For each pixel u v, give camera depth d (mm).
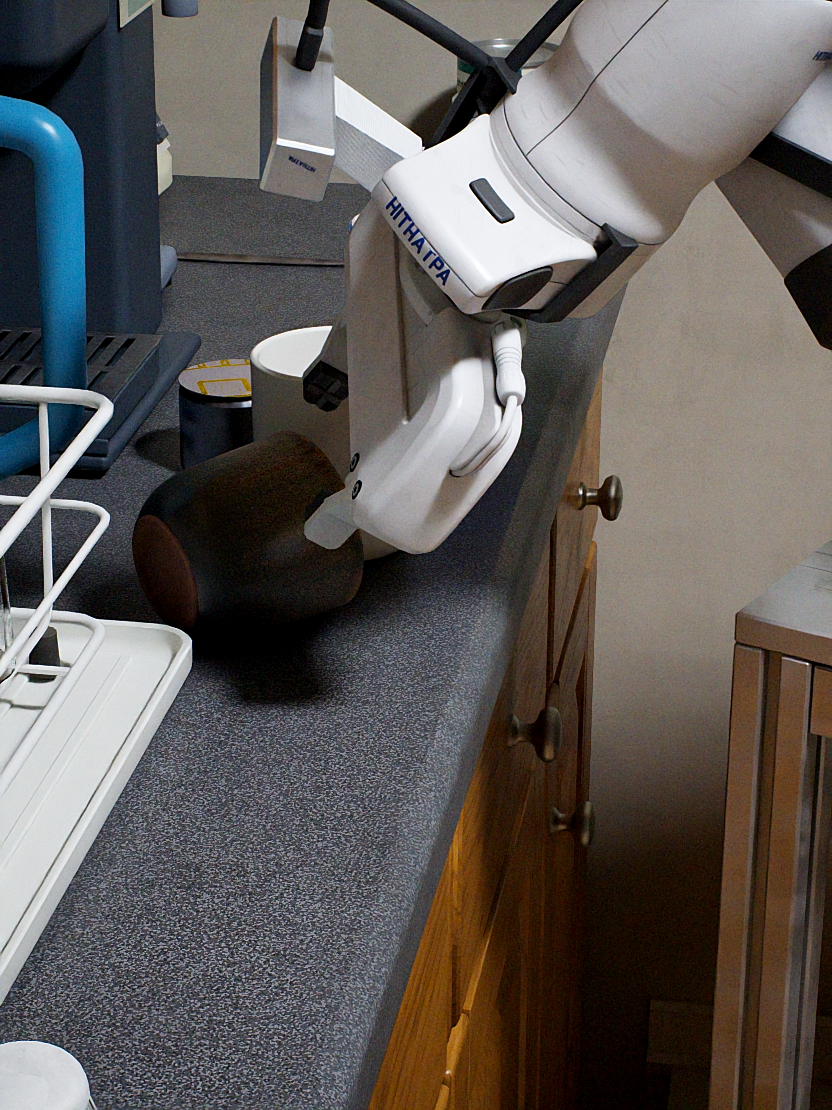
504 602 1276
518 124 1059
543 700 1597
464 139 1064
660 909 2166
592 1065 2233
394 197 1040
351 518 1138
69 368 1221
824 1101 2160
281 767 1113
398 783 1099
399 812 1075
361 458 1107
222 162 1987
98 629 1154
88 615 1253
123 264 1499
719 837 2133
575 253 1056
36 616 1043
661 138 1031
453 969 1286
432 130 1952
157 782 1100
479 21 1916
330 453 1282
